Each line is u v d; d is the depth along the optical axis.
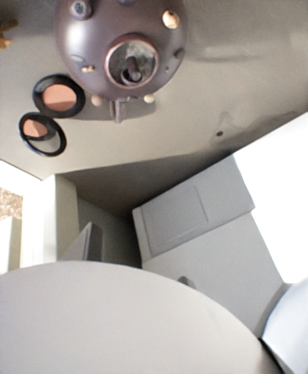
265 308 0.361
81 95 0.348
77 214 0.449
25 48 0.298
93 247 0.069
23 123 0.333
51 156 0.340
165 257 0.466
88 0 0.193
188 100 0.396
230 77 0.381
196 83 0.377
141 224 0.525
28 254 0.406
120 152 0.447
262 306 0.364
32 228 0.425
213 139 0.468
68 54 0.222
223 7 0.309
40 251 0.394
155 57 0.220
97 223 0.519
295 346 0.293
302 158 0.416
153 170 0.498
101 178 0.485
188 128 0.437
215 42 0.338
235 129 0.461
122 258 0.531
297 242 0.371
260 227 0.404
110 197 0.533
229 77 0.381
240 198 0.443
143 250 0.500
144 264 0.482
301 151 0.421
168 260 0.461
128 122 0.404
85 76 0.233
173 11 0.214
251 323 0.363
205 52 0.345
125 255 0.544
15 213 1.978
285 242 0.379
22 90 0.334
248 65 0.372
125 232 0.584
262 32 0.341
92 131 0.403
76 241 0.078
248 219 0.417
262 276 0.377
